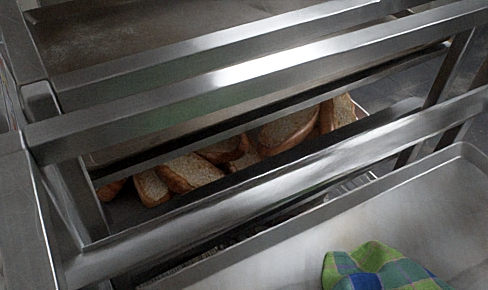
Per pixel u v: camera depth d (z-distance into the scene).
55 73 0.562
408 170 0.606
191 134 0.465
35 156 0.278
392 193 0.589
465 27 0.438
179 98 0.310
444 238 0.538
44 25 0.652
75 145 0.289
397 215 0.562
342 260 0.502
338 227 0.545
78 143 0.289
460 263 0.513
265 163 0.627
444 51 0.636
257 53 0.394
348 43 0.373
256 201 0.422
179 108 0.313
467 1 0.440
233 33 0.379
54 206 0.319
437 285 0.476
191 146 0.471
